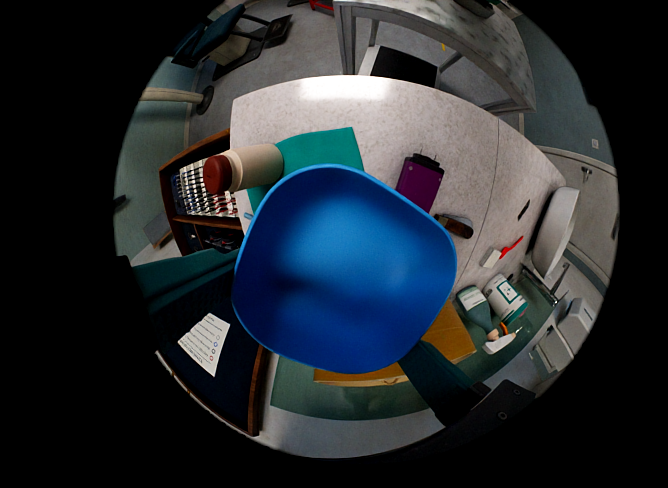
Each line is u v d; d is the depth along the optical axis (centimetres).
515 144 18.6
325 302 8.5
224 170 8.5
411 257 9.3
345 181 6.3
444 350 8.9
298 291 8.1
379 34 60.6
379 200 7.0
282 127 16.5
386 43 65.5
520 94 14.1
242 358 14.5
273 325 5.5
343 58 29.4
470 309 26.3
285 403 9.0
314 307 8.2
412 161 17.0
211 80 48.2
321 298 8.5
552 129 43.8
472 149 19.2
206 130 73.3
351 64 32.9
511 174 21.1
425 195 18.8
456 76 77.1
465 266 29.2
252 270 5.4
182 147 62.7
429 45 64.2
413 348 5.7
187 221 24.4
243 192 19.2
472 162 20.1
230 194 25.8
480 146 19.0
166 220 42.0
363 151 18.8
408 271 9.3
